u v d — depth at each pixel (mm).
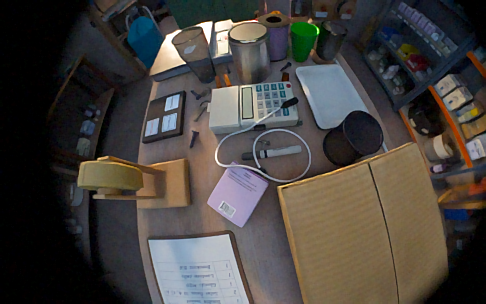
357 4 1311
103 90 1395
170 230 227
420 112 1041
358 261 98
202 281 185
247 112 292
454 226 688
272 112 280
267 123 292
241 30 271
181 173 257
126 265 690
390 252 98
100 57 1023
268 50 304
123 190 157
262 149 302
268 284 192
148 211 239
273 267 207
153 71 356
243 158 279
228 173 244
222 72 396
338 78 378
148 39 1344
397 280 83
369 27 1551
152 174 253
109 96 1241
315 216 120
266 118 287
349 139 204
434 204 113
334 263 100
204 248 214
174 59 373
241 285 188
